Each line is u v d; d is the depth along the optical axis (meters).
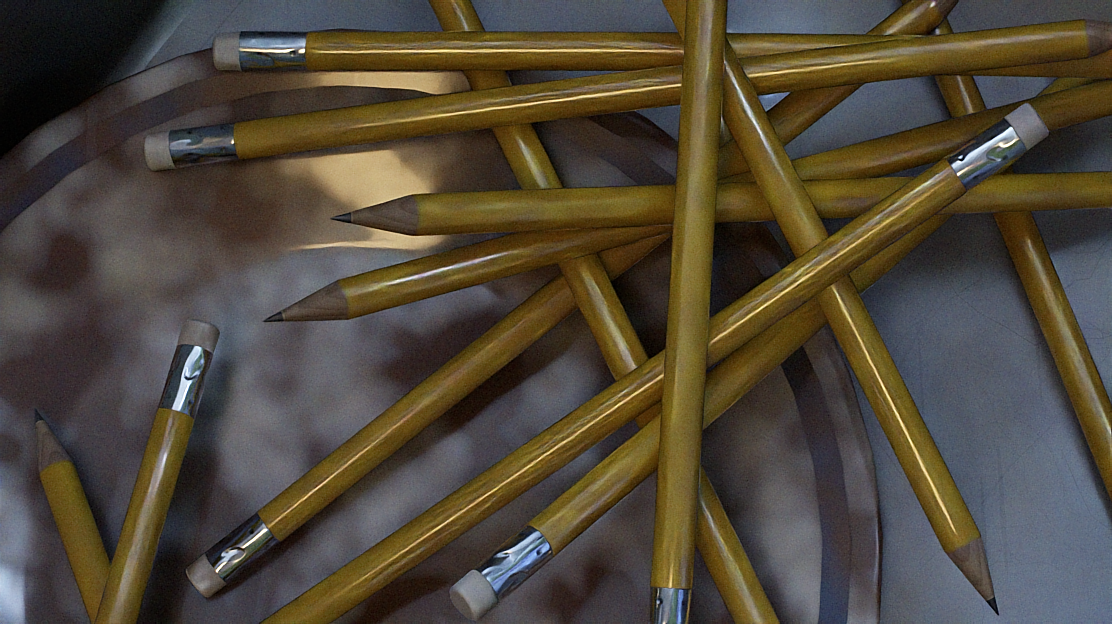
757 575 0.422
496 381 0.438
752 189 0.411
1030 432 0.443
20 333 0.433
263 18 0.463
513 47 0.422
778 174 0.405
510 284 0.441
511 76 0.437
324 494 0.422
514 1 0.464
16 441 0.431
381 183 0.442
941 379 0.445
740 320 0.399
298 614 0.410
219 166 0.440
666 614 0.388
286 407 0.436
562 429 0.404
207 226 0.441
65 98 0.451
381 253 0.443
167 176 0.438
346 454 0.422
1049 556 0.437
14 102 0.432
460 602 0.380
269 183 0.441
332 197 0.442
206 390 0.437
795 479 0.423
